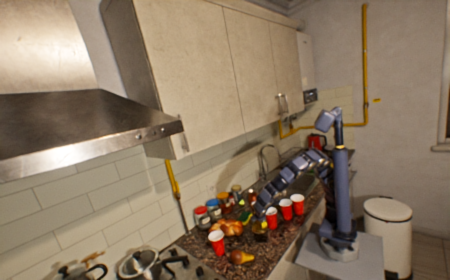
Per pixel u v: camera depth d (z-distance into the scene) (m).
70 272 0.710
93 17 0.892
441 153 1.703
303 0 1.985
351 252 0.866
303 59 1.865
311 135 2.234
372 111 1.934
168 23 0.803
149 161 1.087
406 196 1.961
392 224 1.469
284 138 2.215
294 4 2.044
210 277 0.888
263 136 1.904
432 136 1.707
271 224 1.124
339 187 0.739
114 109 0.641
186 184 1.269
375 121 1.942
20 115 0.507
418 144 1.782
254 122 1.250
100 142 0.527
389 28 1.683
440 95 1.641
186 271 0.949
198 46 0.917
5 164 0.407
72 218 0.844
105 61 0.928
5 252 0.711
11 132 0.461
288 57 1.569
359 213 2.320
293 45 1.630
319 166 0.711
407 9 1.586
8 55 0.556
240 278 0.859
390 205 1.579
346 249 0.886
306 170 0.680
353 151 2.083
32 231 0.758
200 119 0.935
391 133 1.887
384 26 1.700
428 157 1.765
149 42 0.748
